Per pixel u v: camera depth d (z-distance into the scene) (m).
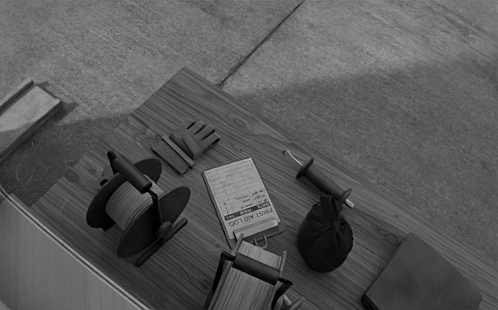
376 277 0.963
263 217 1.004
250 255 0.766
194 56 2.387
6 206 0.441
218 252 0.948
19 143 1.908
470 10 3.100
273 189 1.055
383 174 2.169
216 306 0.726
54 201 0.948
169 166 1.042
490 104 2.583
